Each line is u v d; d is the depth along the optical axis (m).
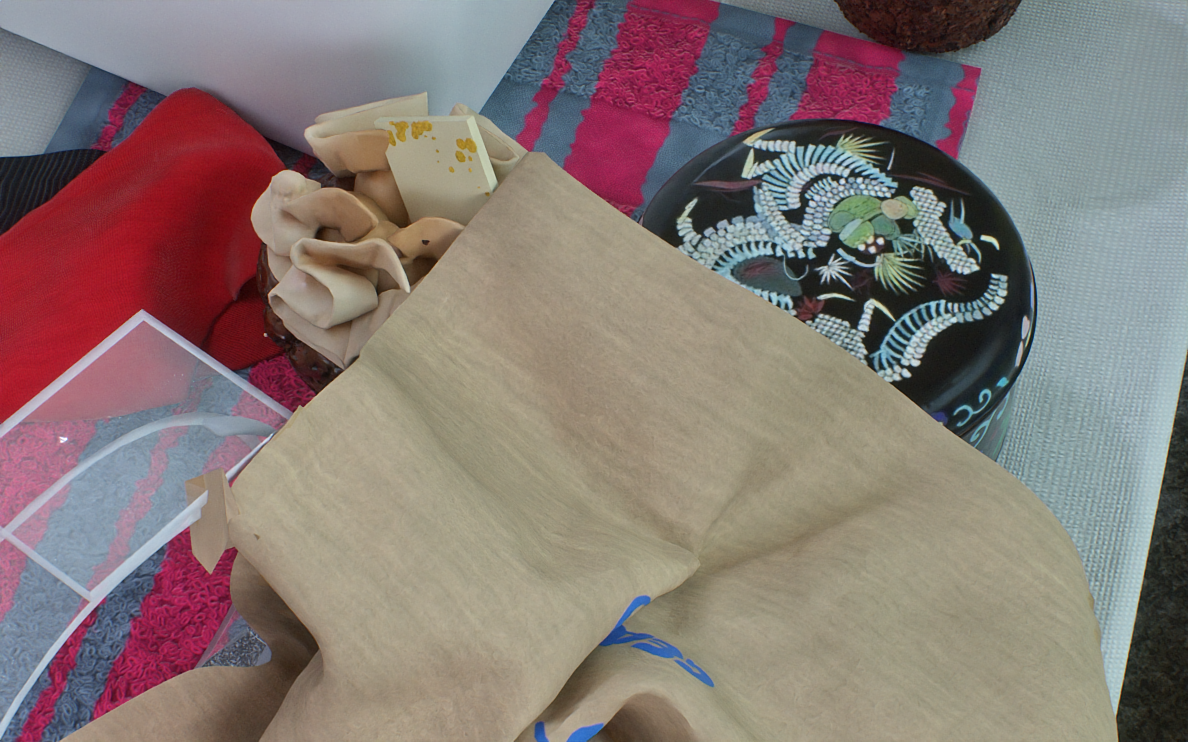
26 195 0.872
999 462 0.839
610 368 0.755
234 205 0.854
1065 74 0.910
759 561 0.756
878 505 0.767
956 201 0.810
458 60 0.850
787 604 0.738
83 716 0.793
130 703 0.739
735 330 0.750
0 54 0.911
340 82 0.843
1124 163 0.891
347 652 0.678
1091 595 0.759
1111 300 0.865
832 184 0.812
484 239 0.768
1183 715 1.650
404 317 0.760
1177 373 0.845
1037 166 0.893
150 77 0.887
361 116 0.798
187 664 0.801
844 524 0.761
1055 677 0.730
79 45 0.891
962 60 0.913
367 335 0.779
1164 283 0.864
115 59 0.888
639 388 0.752
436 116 0.776
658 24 0.914
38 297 0.840
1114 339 0.857
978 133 0.899
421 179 0.787
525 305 0.763
